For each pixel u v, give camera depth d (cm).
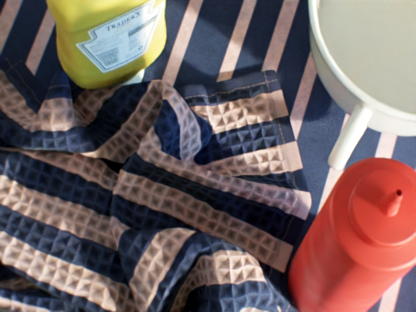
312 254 56.6
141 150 63.1
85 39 58.9
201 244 60.3
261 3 71.7
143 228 64.0
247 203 65.5
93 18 56.3
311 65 70.6
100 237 63.7
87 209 63.9
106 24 58.1
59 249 63.0
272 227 66.4
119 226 62.1
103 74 64.0
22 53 69.5
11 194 64.3
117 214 63.3
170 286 60.9
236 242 66.3
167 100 63.6
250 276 60.1
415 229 50.0
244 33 71.0
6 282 64.2
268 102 69.3
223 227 66.2
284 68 70.4
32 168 64.6
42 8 70.5
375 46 70.5
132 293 62.1
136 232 61.4
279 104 69.3
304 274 59.9
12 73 68.7
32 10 70.5
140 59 64.7
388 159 52.2
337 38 70.1
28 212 63.9
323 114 69.6
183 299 63.3
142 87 64.7
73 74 63.7
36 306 61.8
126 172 64.3
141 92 64.7
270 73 69.9
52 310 62.2
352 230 50.8
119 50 62.2
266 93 69.5
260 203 65.6
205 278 61.0
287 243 66.4
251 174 67.3
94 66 62.7
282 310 64.3
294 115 69.4
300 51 70.9
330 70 62.7
